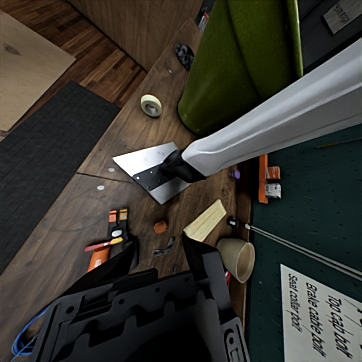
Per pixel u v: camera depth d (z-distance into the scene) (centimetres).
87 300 5.6
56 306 5.2
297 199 36.9
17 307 13.2
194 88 23.3
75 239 16.9
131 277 6.4
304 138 6.8
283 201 39.8
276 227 38.3
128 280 6.2
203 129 34.6
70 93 78.4
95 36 92.7
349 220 27.3
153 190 24.4
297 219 34.9
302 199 35.9
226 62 16.5
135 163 22.5
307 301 27.4
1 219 56.1
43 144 67.7
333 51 47.3
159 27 88.2
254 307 34.6
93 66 89.6
